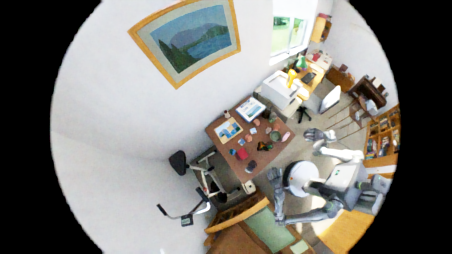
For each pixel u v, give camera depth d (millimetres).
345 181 224
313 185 651
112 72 191
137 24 127
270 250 403
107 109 262
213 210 1077
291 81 689
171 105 598
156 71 367
